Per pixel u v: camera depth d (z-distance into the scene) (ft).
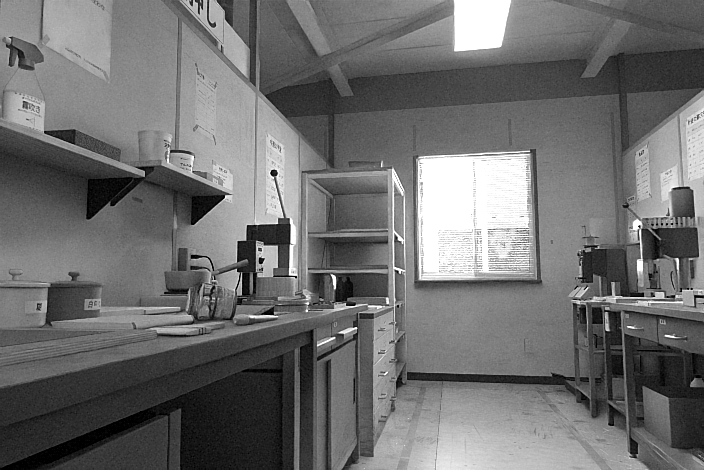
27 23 4.650
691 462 6.987
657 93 15.331
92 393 1.589
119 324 2.727
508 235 15.922
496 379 15.516
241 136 9.420
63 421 1.679
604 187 15.395
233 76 9.122
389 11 13.100
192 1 7.762
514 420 11.194
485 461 8.589
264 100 10.646
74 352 1.903
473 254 16.167
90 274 5.394
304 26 12.610
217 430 5.386
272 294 5.486
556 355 15.251
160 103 6.780
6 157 4.399
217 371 2.786
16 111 4.035
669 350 11.395
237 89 9.285
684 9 13.052
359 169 12.881
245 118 9.624
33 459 2.265
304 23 12.466
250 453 5.294
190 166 6.497
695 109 10.723
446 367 15.845
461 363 15.767
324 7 12.902
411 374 16.025
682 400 7.648
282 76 15.512
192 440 5.431
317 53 14.074
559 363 15.215
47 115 4.860
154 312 4.540
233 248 8.968
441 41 14.717
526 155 15.938
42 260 4.763
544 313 15.419
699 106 10.551
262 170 10.446
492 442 9.628
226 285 8.657
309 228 13.855
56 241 4.938
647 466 8.326
